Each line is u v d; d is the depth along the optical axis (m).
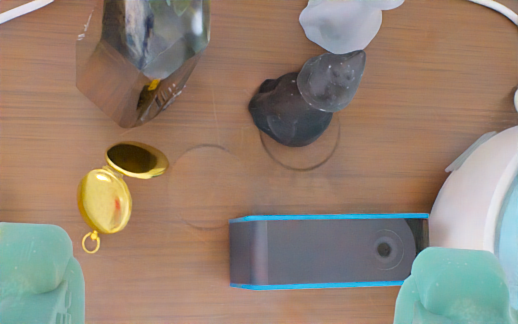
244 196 0.575
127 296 0.549
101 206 0.530
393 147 0.606
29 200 0.541
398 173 0.605
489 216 0.512
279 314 0.573
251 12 0.590
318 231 0.515
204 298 0.562
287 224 0.510
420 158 0.610
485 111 0.627
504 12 0.635
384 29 0.614
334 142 0.595
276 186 0.582
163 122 0.567
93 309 0.543
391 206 0.601
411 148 0.609
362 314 0.587
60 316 0.141
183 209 0.564
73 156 0.550
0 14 0.544
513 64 0.637
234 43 0.585
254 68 0.586
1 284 0.144
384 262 0.523
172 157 0.566
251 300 0.569
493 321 0.146
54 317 0.139
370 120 0.604
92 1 0.564
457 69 0.625
